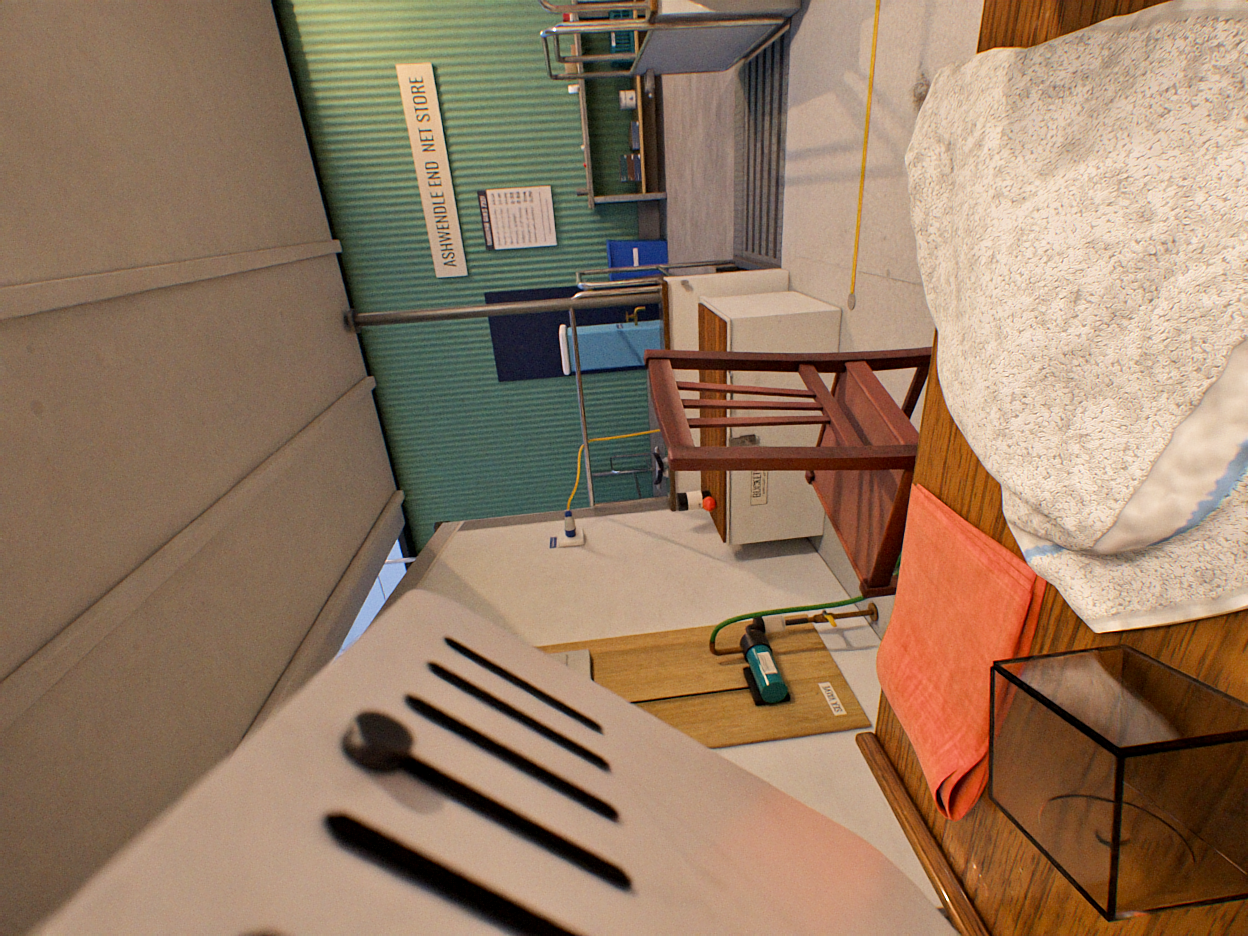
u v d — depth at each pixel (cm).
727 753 181.7
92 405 129.4
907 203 176.9
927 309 172.0
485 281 681.5
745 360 125.2
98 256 135.0
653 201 663.7
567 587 266.0
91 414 128.9
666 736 7.6
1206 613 26.1
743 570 269.7
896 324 189.8
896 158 180.4
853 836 8.4
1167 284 23.9
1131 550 27.6
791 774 173.8
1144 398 25.2
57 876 111.2
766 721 189.7
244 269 186.5
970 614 43.3
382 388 718.5
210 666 159.0
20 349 114.2
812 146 240.5
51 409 119.5
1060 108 28.8
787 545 286.5
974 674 43.5
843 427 111.2
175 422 154.8
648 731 7.4
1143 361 24.8
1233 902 27.0
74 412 124.7
